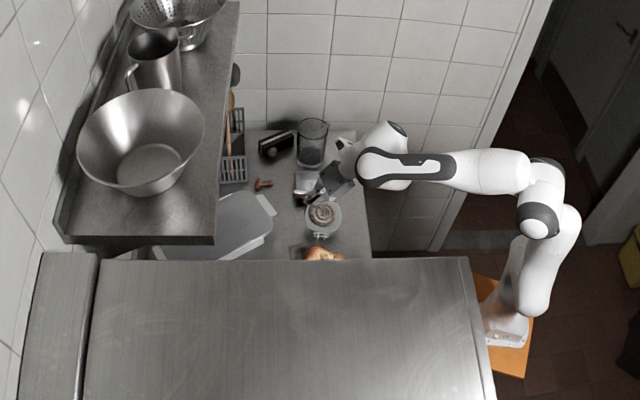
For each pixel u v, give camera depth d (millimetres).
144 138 937
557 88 3326
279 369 688
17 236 644
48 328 656
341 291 771
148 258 1412
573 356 2288
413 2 1374
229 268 775
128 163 916
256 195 1582
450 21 1435
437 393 685
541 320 2402
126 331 693
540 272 1208
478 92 1692
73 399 600
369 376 694
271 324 728
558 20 3192
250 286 761
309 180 1607
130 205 861
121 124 899
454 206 2256
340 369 697
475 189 1106
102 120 865
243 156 1504
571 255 2660
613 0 2492
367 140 1278
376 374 697
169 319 714
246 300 747
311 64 1555
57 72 767
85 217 836
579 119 3066
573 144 3165
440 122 1813
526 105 3404
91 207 850
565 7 3068
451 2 1374
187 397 648
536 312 1247
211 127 989
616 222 2529
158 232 835
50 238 771
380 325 743
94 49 946
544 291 1233
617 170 2661
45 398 592
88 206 850
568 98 3186
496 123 1812
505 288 1406
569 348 2315
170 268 764
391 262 809
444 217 2326
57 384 608
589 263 2640
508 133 3197
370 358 711
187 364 677
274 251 1470
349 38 1478
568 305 2465
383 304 764
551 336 2351
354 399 672
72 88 847
